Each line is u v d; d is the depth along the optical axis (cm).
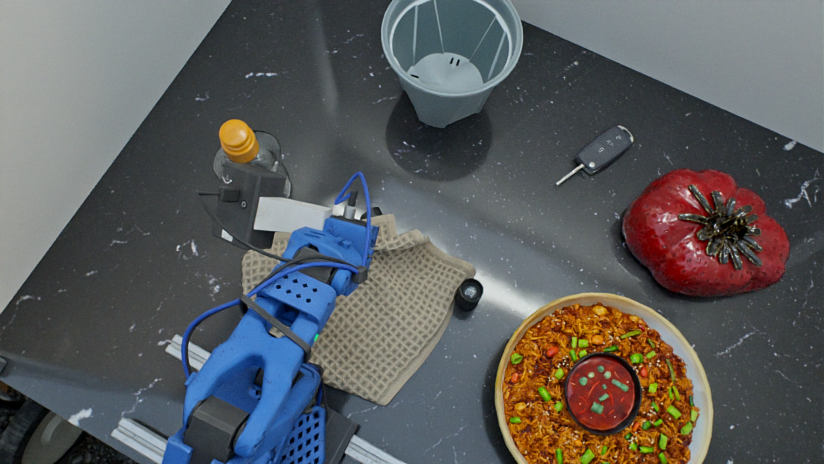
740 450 67.2
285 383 44.5
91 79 66.8
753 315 71.6
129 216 74.6
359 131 78.3
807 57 66.9
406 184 76.2
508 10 70.1
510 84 80.5
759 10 64.8
